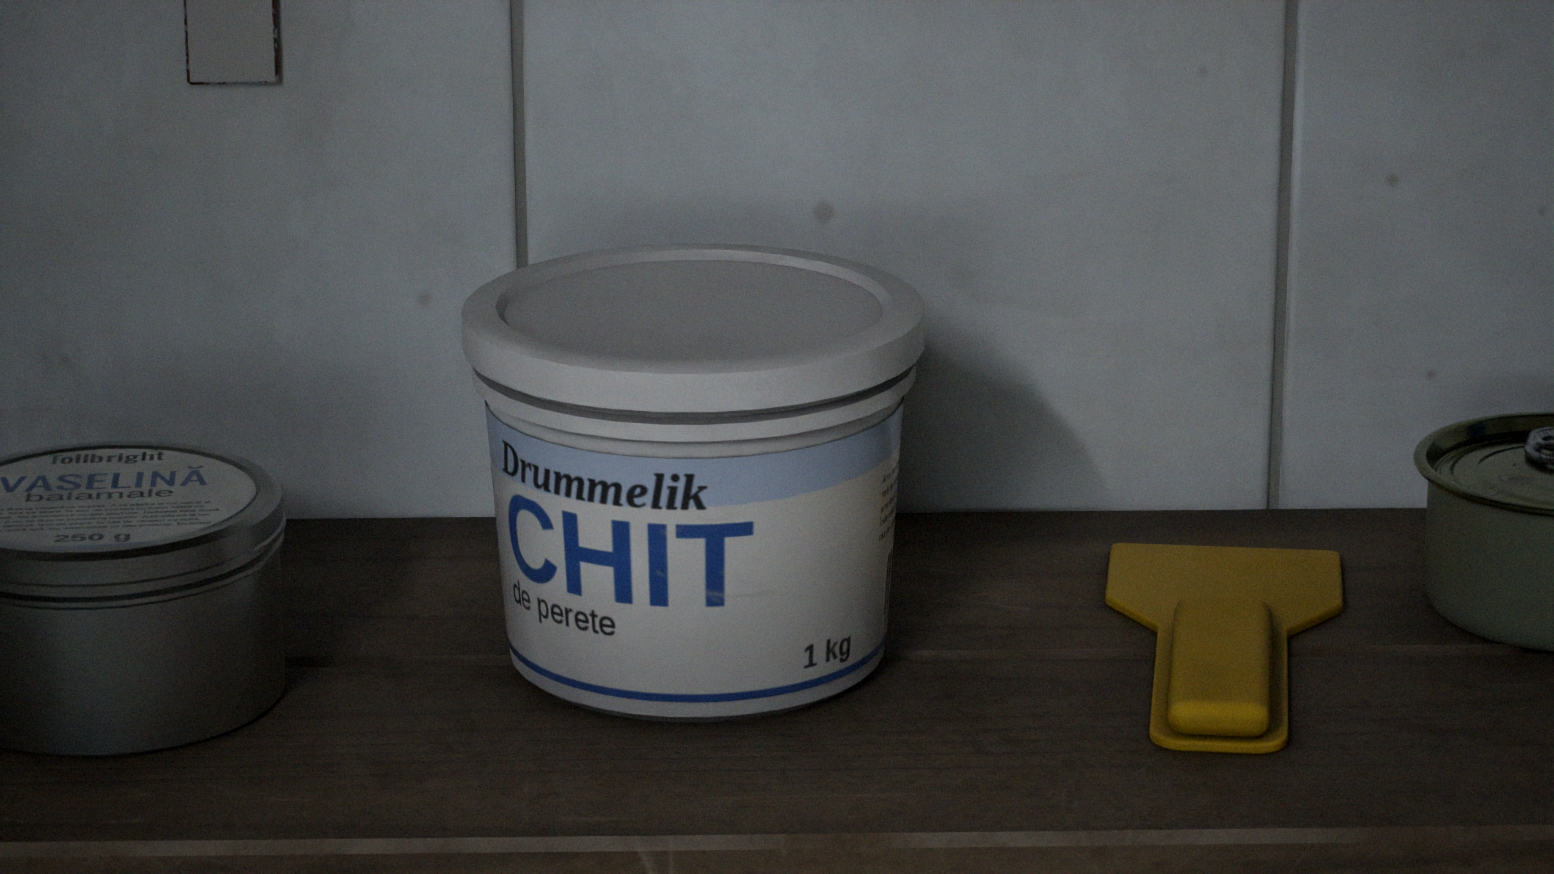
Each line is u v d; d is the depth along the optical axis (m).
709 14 1.016
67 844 0.849
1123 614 0.981
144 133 1.022
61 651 0.884
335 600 0.992
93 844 0.849
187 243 1.032
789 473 0.892
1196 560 1.010
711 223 1.033
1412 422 1.054
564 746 0.900
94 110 1.020
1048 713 0.918
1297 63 1.024
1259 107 1.026
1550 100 1.027
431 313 1.039
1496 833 0.854
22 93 1.018
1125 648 0.958
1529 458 0.984
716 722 0.914
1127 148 1.029
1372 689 0.932
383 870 0.850
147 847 0.849
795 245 1.036
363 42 1.016
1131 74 1.023
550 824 0.858
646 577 0.896
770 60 1.020
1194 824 0.856
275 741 0.903
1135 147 1.029
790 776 0.883
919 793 0.873
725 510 0.890
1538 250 1.040
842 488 0.903
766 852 0.851
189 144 1.023
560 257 0.963
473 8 1.014
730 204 1.032
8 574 0.880
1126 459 1.056
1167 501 1.060
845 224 1.034
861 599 0.921
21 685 0.889
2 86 1.018
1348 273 1.041
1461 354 1.048
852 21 1.017
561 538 0.903
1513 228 1.038
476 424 1.049
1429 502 0.974
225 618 0.898
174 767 0.889
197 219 1.030
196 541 0.886
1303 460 1.057
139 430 1.048
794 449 0.891
